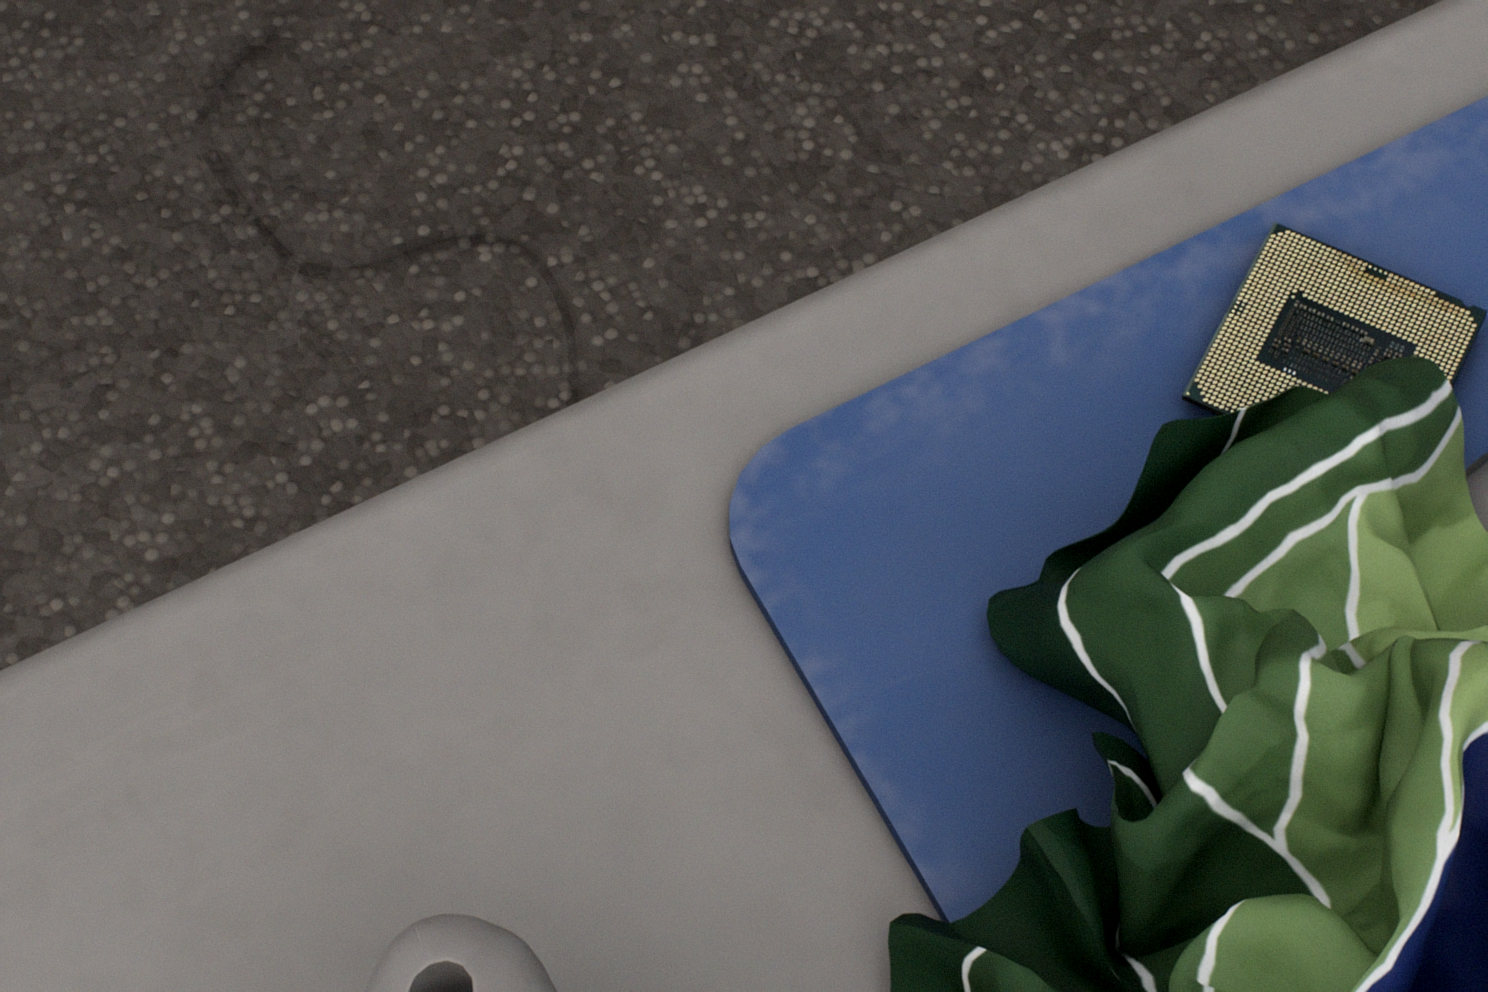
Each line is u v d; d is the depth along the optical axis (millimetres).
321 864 458
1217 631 436
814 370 505
